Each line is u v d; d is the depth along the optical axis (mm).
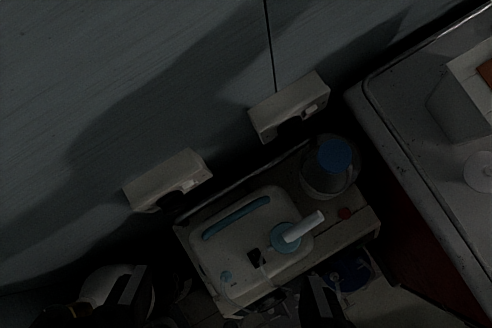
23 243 553
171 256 1132
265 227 701
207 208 802
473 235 594
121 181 548
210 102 470
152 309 847
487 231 592
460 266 593
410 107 628
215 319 1555
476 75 481
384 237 1110
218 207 800
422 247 803
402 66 637
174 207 581
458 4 656
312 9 394
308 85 562
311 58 517
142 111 396
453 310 900
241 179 723
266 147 854
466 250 592
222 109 511
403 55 597
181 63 354
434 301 1022
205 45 348
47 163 383
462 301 752
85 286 768
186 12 291
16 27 218
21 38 227
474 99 478
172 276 997
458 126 554
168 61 339
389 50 685
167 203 584
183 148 566
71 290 989
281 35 410
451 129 580
